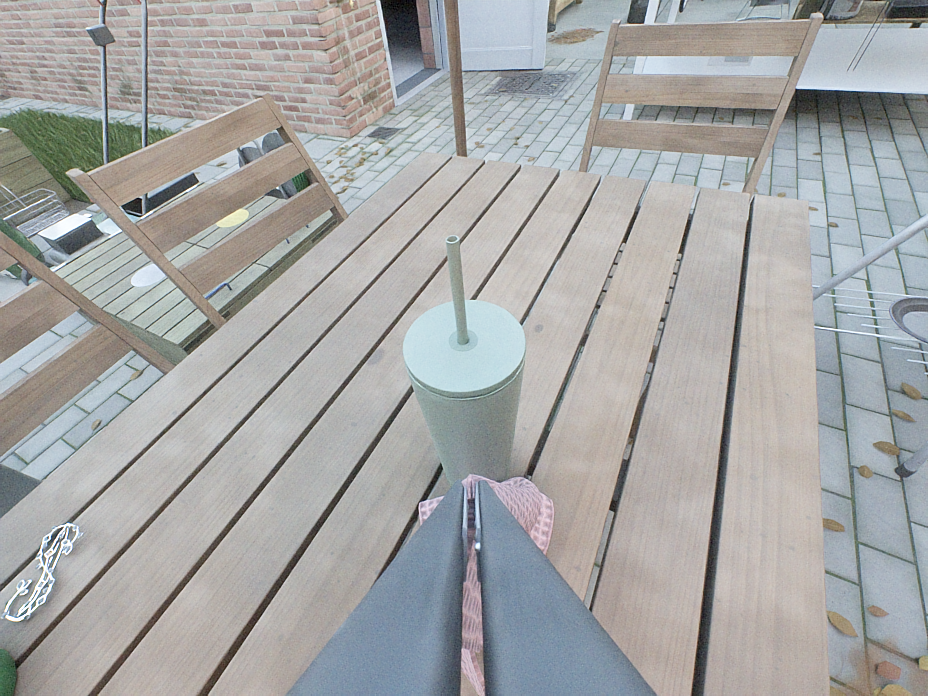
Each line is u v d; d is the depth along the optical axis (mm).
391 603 82
